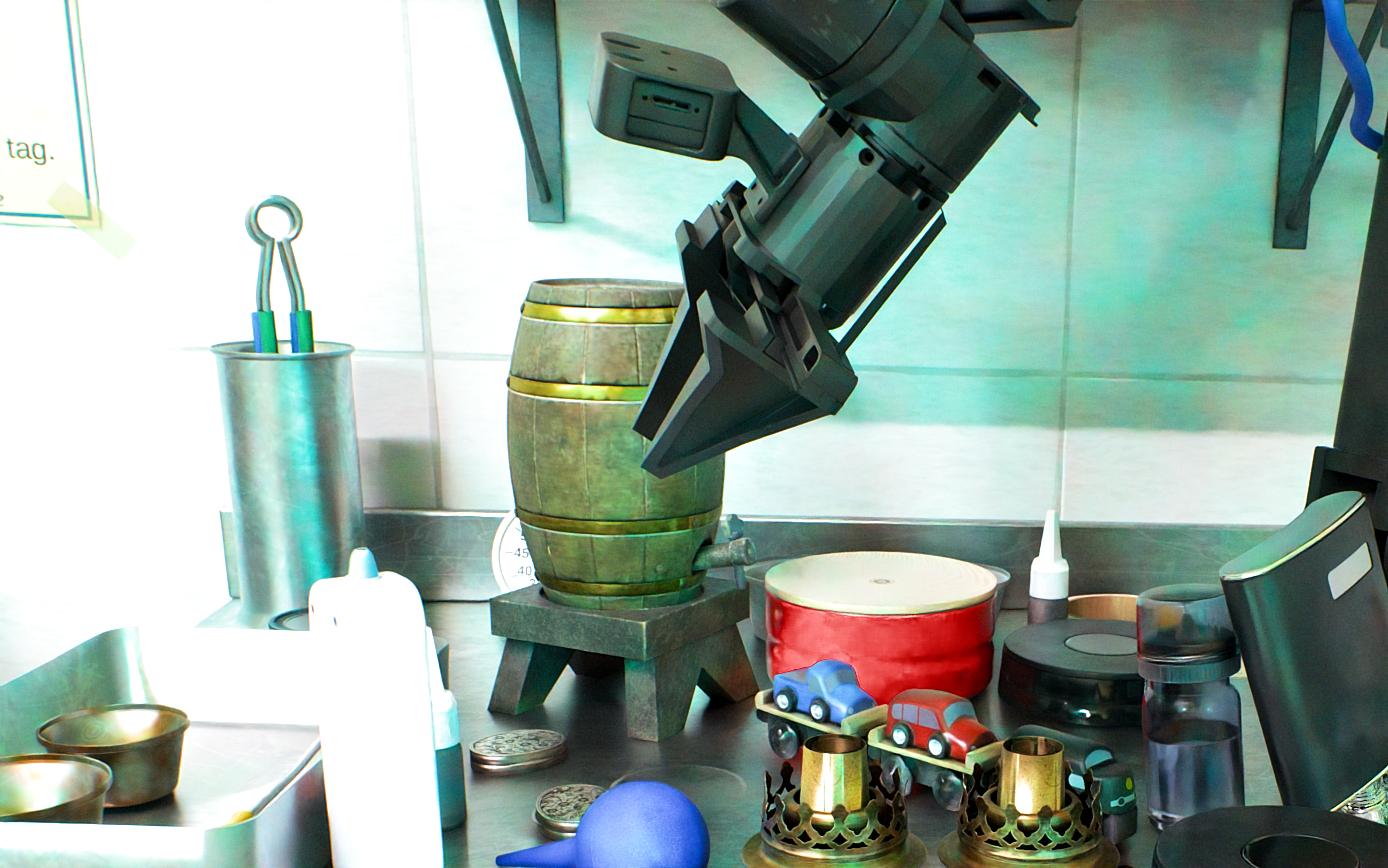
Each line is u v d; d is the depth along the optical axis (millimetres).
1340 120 986
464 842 726
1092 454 1129
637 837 637
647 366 822
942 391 1107
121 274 1039
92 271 1037
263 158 1025
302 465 960
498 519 1091
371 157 1031
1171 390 1120
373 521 1084
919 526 1117
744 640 1045
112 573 1095
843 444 1112
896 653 901
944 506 1131
